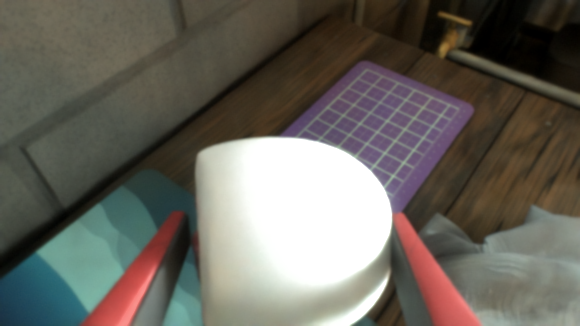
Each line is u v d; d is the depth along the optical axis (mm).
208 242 107
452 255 404
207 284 109
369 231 114
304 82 641
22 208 467
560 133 569
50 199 497
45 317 415
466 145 557
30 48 397
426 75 648
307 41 707
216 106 609
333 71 656
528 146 555
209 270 108
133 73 509
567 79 1468
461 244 411
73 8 411
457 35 910
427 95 614
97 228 478
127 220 484
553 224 436
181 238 125
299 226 105
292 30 725
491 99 613
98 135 504
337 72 655
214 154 116
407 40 1206
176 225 126
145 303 96
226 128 581
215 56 602
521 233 434
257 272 105
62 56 425
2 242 467
